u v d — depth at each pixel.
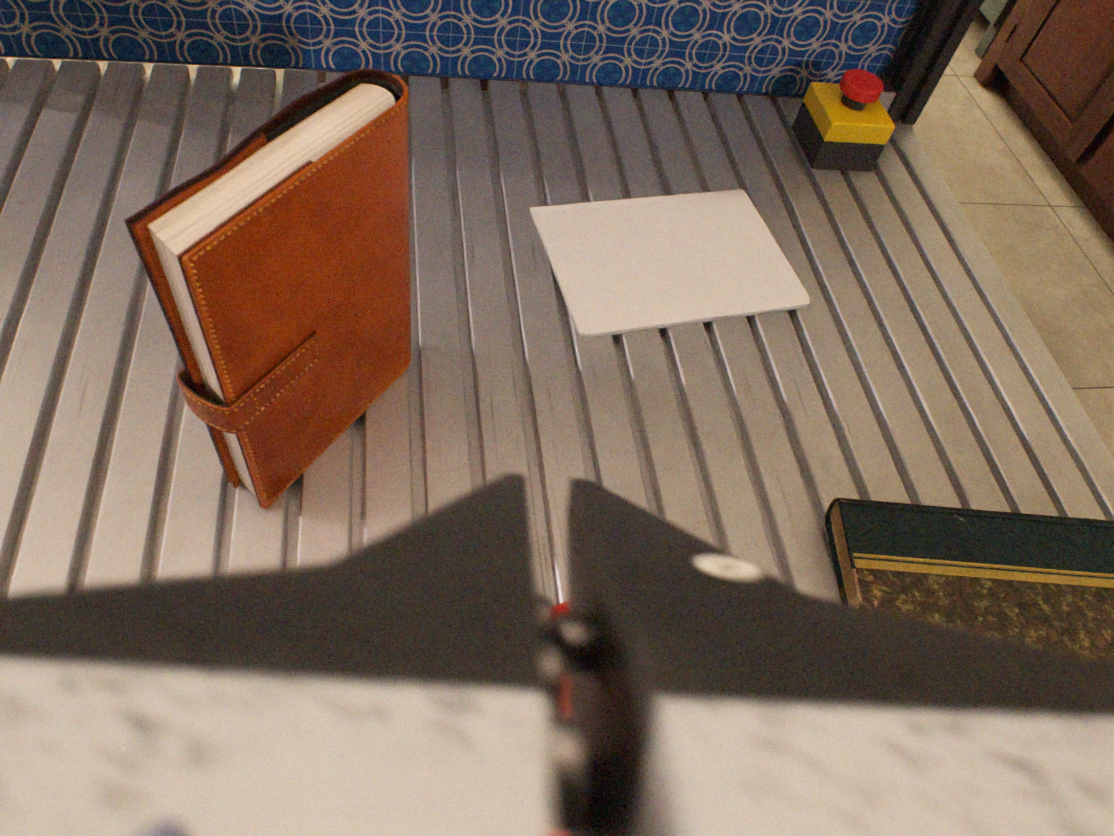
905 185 0.805
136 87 0.716
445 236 0.662
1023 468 0.611
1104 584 0.530
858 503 0.539
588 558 0.082
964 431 0.624
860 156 0.791
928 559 0.521
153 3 0.695
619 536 0.081
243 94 0.731
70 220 0.611
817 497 0.571
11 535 0.468
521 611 0.058
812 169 0.798
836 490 0.572
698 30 0.790
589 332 0.620
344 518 0.502
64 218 0.611
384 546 0.070
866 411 0.620
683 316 0.645
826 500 0.566
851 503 0.539
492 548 0.072
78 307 0.576
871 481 0.582
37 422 0.509
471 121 0.758
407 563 0.066
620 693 0.057
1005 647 0.060
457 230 0.686
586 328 0.621
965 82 2.438
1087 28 2.032
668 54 0.807
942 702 0.052
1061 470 0.616
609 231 0.691
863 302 0.693
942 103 2.341
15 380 0.523
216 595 0.055
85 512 0.481
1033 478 0.607
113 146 0.666
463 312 0.633
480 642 0.052
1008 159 2.219
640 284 0.659
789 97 0.961
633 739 0.052
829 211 0.767
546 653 0.065
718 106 0.837
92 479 0.493
